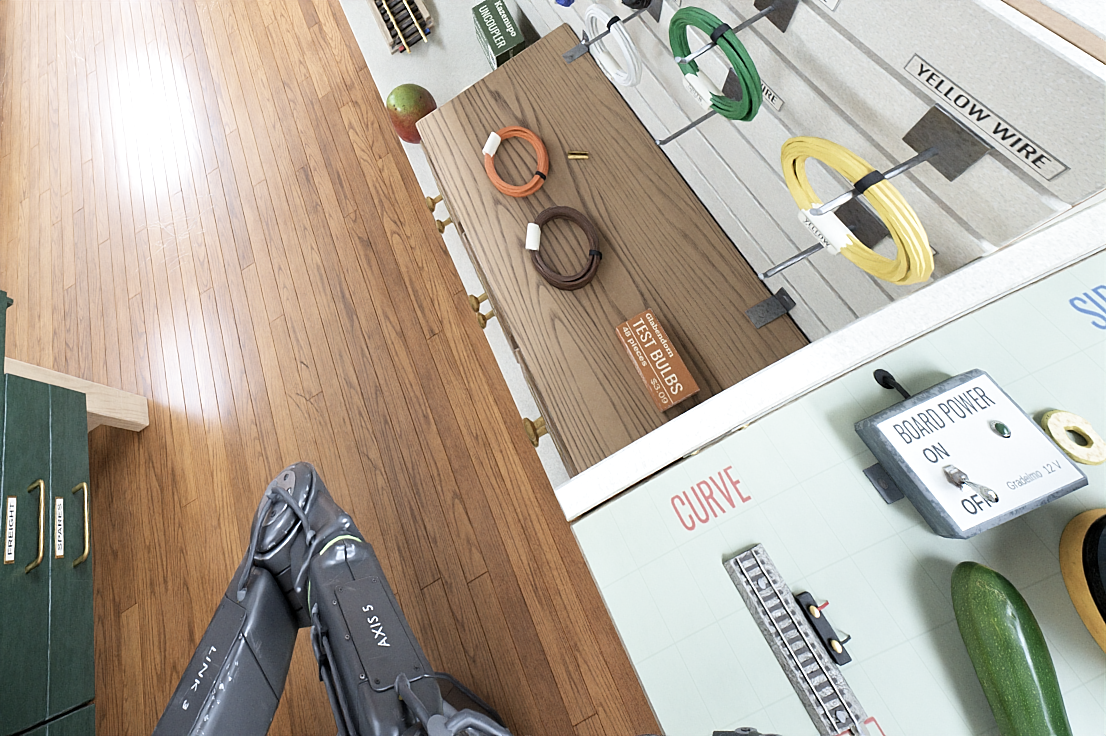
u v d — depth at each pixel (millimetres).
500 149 959
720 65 634
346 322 1730
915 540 603
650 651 630
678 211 817
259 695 504
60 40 2936
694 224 803
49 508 1224
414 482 1475
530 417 977
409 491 1471
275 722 1369
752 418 461
